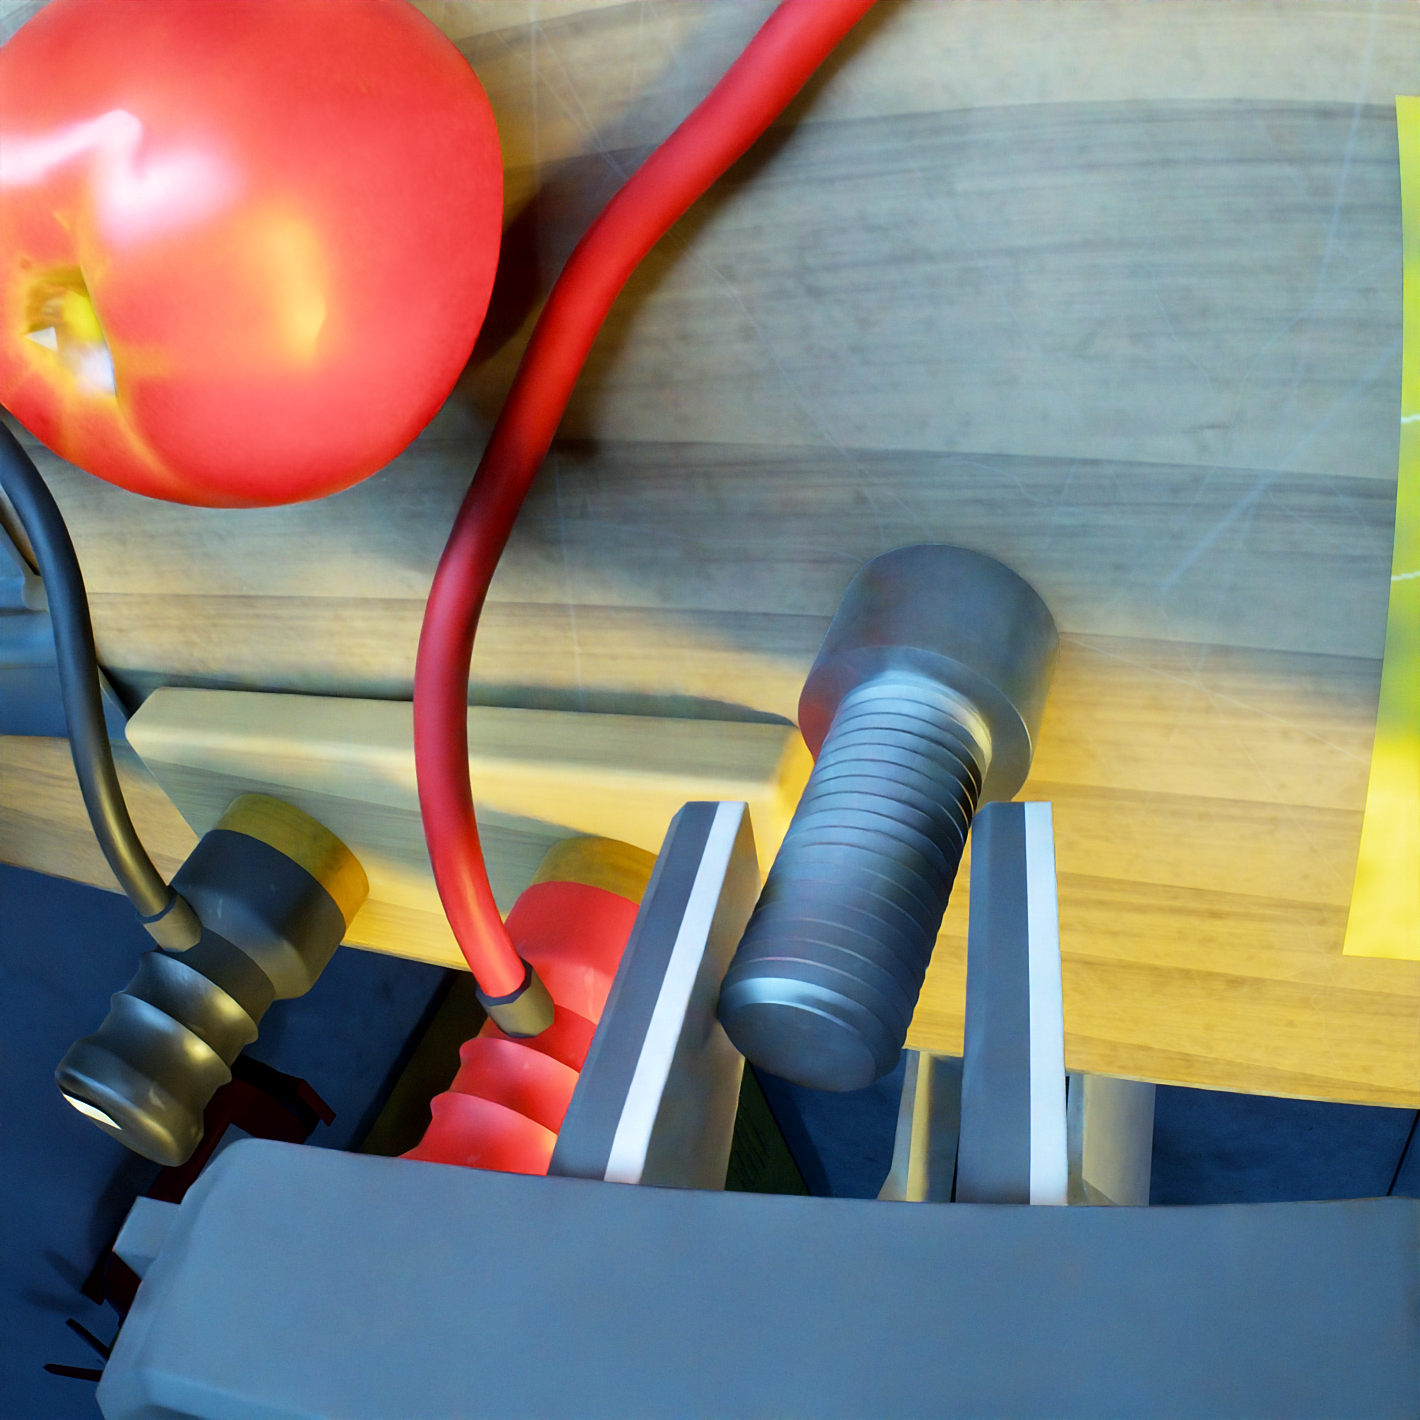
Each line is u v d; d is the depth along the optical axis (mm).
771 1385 73
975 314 133
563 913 192
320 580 209
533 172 140
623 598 185
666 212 129
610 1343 77
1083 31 107
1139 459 138
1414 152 99
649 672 195
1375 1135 1738
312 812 234
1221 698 158
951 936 215
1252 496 136
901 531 158
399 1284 82
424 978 2037
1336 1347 67
